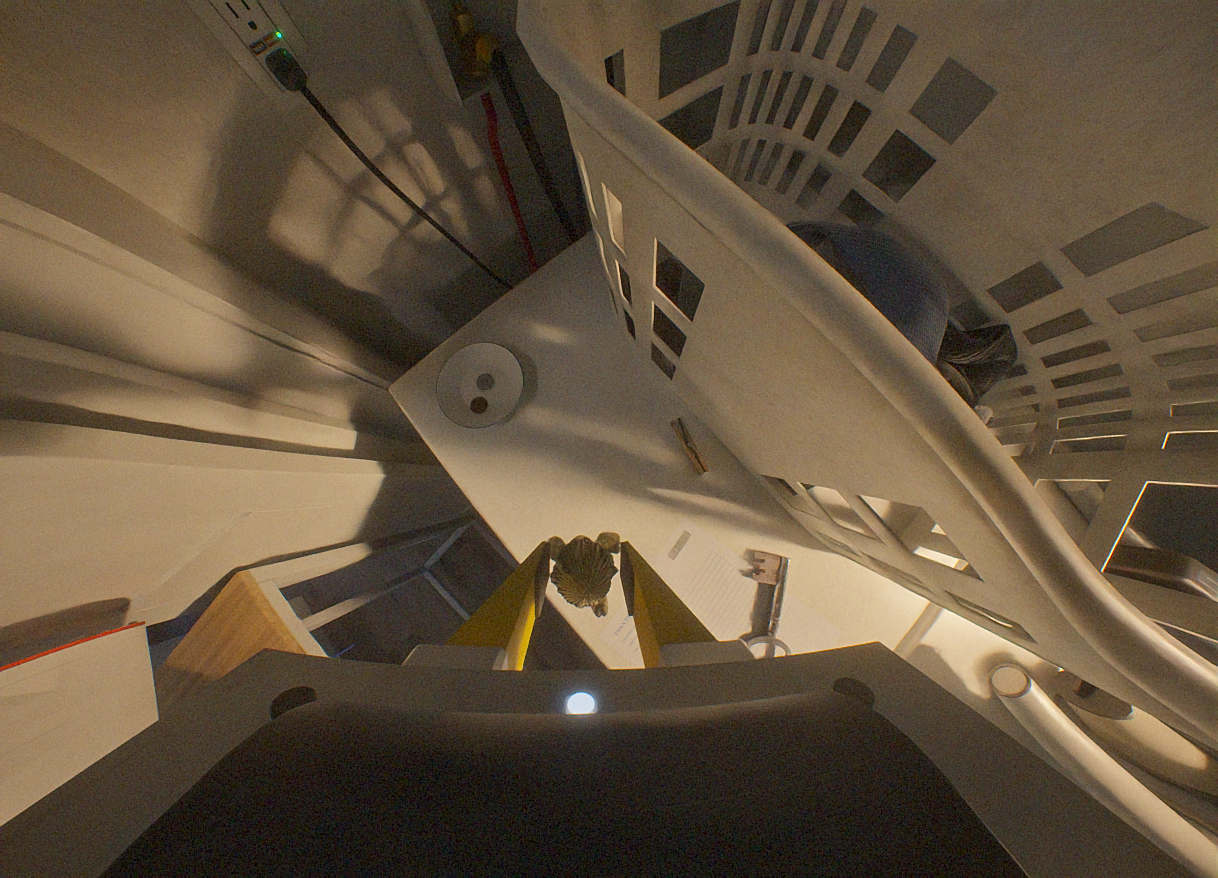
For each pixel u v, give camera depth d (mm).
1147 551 273
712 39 532
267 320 295
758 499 348
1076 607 73
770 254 95
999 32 179
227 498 263
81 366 168
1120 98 163
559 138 535
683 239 141
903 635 314
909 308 274
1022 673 245
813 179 591
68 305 163
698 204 102
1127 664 70
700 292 359
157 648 672
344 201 383
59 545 179
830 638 316
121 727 207
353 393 450
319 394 404
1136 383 208
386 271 508
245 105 244
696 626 79
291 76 228
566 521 345
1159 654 66
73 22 168
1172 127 159
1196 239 171
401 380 380
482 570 1241
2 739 173
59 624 241
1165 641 66
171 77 199
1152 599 142
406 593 1220
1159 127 161
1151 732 223
